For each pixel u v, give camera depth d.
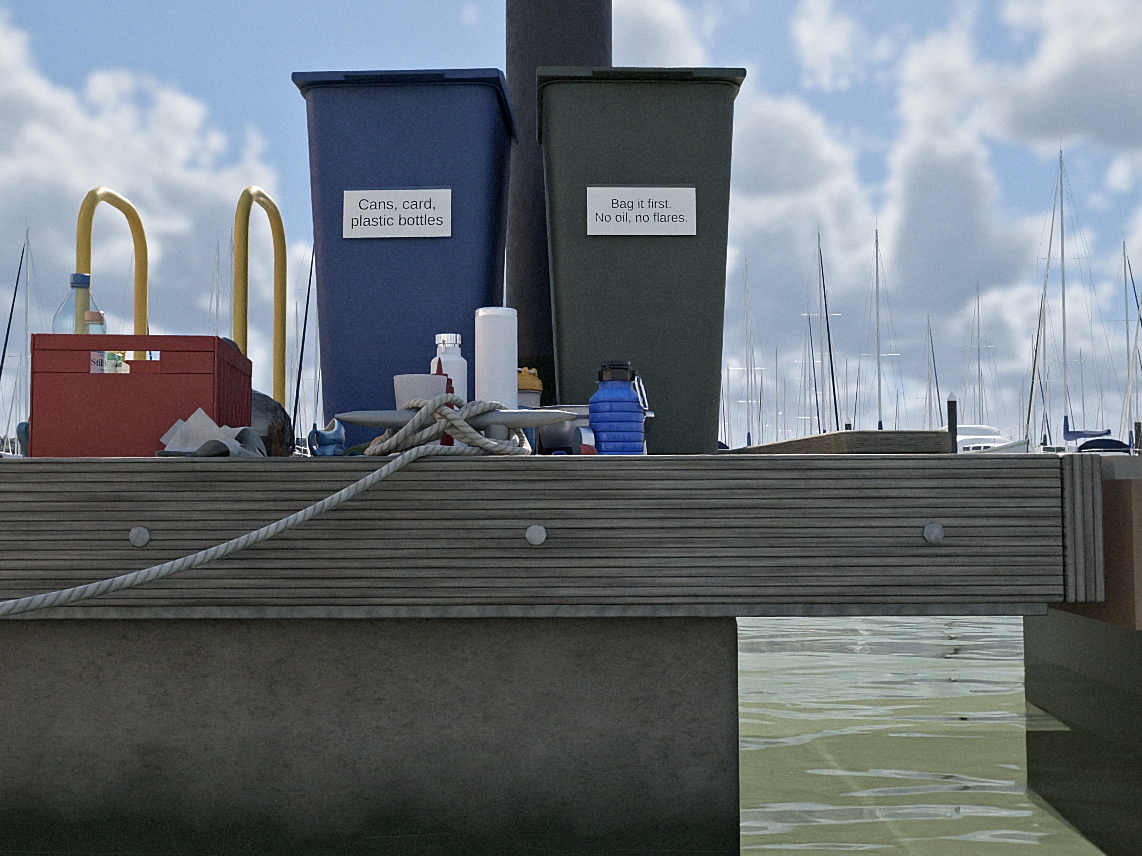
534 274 3.385
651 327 2.695
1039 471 1.276
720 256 2.709
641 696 1.403
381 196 2.706
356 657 1.407
